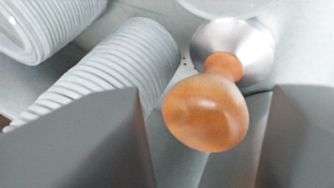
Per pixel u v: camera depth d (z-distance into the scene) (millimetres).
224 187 122
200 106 90
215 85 94
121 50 134
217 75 105
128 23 156
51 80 202
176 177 239
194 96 92
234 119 90
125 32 148
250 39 120
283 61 136
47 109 106
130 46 137
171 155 245
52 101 109
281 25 120
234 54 126
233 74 123
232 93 94
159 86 148
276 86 53
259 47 122
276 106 52
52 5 122
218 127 91
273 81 151
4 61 187
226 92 93
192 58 153
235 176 122
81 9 144
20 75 189
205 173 152
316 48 121
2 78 181
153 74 140
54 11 125
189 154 259
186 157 256
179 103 95
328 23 110
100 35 200
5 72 184
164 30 158
